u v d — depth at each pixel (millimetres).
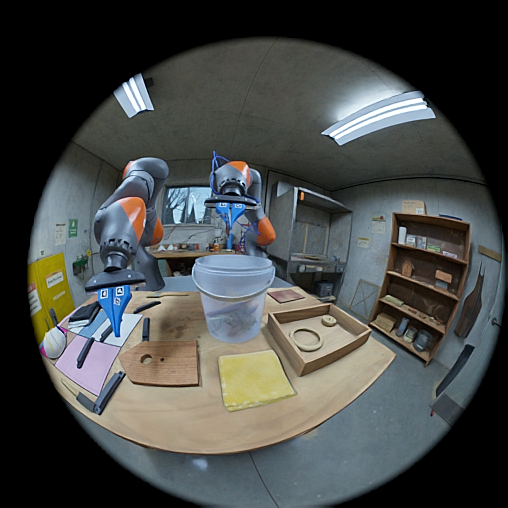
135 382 119
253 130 1058
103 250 135
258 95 475
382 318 1493
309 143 1223
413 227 1133
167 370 178
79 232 534
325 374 229
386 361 226
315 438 410
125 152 666
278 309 515
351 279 2417
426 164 463
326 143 1131
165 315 369
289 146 1376
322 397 174
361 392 164
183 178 1675
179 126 723
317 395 180
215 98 447
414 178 839
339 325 407
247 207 368
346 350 268
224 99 486
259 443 92
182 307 439
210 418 122
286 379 220
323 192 2645
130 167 224
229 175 350
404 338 1121
